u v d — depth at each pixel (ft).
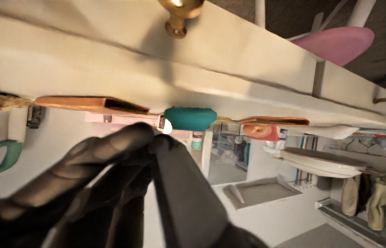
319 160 1.497
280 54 0.363
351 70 2.470
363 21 0.708
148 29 0.229
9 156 1.054
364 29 0.664
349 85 0.531
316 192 3.464
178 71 0.184
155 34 0.234
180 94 0.240
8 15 0.166
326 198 3.643
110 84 0.204
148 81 0.178
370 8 0.690
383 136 1.432
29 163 1.301
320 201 3.460
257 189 2.401
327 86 0.467
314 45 0.782
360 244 3.111
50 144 1.353
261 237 2.722
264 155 2.603
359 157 3.300
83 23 0.195
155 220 1.831
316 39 0.733
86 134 1.465
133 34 0.221
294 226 3.165
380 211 2.222
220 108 0.394
